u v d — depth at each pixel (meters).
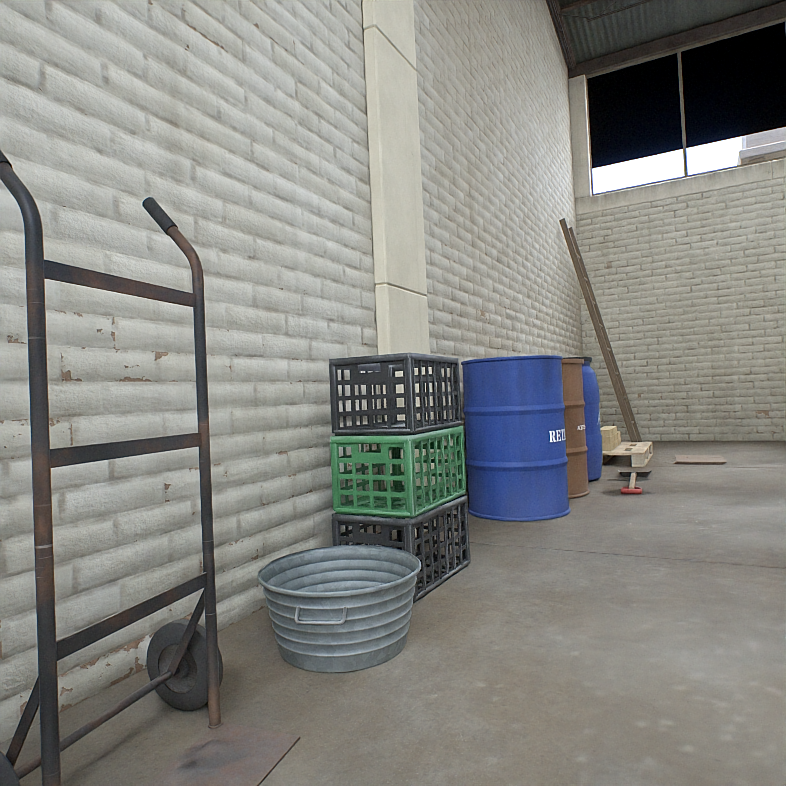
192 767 1.102
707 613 1.738
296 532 2.123
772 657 1.443
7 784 0.849
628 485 4.046
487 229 4.284
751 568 2.135
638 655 1.488
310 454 2.222
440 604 1.915
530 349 5.200
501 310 4.492
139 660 1.524
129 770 1.109
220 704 1.339
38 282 0.893
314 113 2.376
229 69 1.935
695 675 1.372
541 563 2.317
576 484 3.682
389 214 2.751
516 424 3.095
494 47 4.707
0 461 1.249
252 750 1.147
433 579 2.054
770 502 3.269
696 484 3.961
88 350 1.441
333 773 1.073
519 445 3.091
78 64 1.452
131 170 1.575
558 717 1.223
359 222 2.641
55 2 1.411
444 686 1.375
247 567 1.893
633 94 7.341
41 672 0.876
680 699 1.271
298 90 2.280
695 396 6.957
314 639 1.460
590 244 7.532
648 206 7.198
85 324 1.434
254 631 1.759
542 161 6.034
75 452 0.951
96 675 1.412
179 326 1.697
